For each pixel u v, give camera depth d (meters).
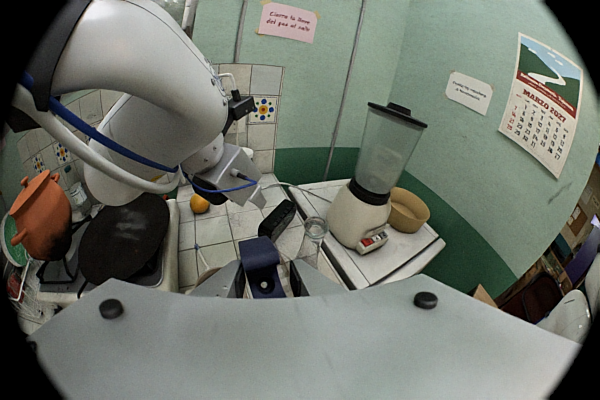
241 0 0.282
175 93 0.051
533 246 0.252
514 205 0.336
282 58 0.480
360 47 0.542
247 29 0.365
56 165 0.186
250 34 0.381
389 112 0.289
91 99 0.208
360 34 0.498
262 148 0.668
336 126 0.749
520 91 0.203
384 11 0.433
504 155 0.349
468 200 0.522
